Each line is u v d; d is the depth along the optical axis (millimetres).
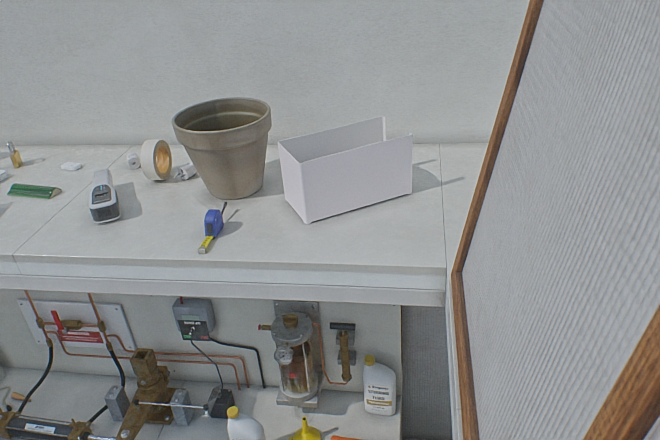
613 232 423
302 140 1343
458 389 837
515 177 744
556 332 506
